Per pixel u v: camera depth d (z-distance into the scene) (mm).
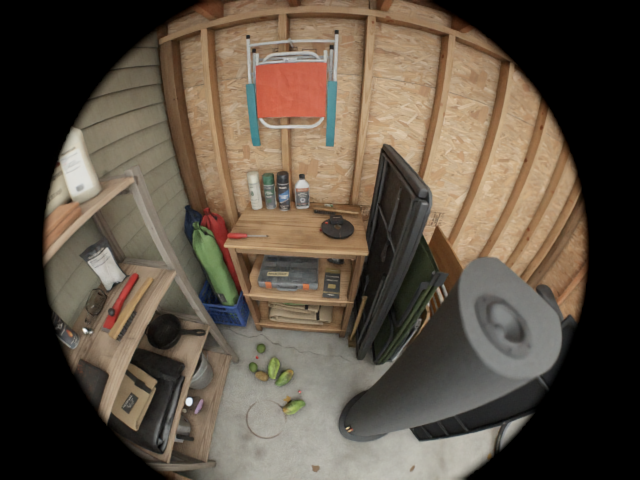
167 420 573
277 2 617
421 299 768
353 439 962
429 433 821
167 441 521
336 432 1016
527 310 269
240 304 1460
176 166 1139
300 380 1275
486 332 226
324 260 1473
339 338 1519
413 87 874
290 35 748
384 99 941
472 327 236
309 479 790
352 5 618
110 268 588
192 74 858
